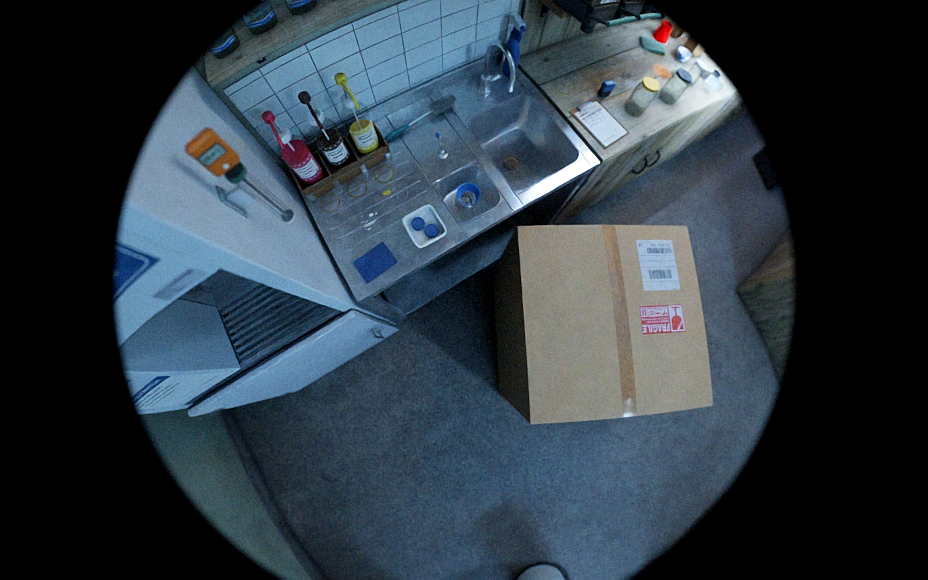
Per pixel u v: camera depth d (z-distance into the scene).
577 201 1.575
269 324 0.946
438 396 1.793
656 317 1.127
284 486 1.670
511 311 1.357
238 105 0.792
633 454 1.714
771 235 2.027
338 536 1.611
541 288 1.151
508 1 0.953
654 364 1.089
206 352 0.799
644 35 1.291
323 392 1.794
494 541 1.613
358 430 1.749
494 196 1.131
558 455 1.720
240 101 0.785
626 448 1.723
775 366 1.793
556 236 1.195
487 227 1.064
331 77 0.895
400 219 1.064
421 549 1.602
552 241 1.191
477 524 1.636
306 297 0.736
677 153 2.022
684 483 1.665
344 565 1.570
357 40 0.828
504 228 1.847
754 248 2.001
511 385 1.395
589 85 1.201
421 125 1.149
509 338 1.422
